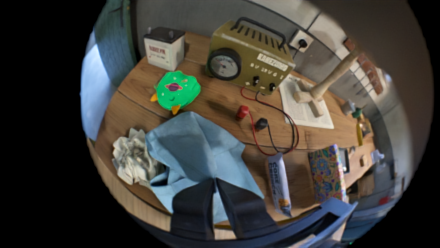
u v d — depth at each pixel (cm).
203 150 12.2
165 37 18.8
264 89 33.5
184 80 24.3
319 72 59.3
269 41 29.6
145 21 30.7
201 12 36.1
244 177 19.1
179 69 28.2
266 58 25.3
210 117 24.7
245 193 5.5
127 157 6.4
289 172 23.7
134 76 18.3
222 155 19.9
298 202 18.1
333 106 58.3
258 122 25.1
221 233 8.5
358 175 31.6
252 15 38.8
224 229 9.9
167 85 21.2
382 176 53.2
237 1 33.8
